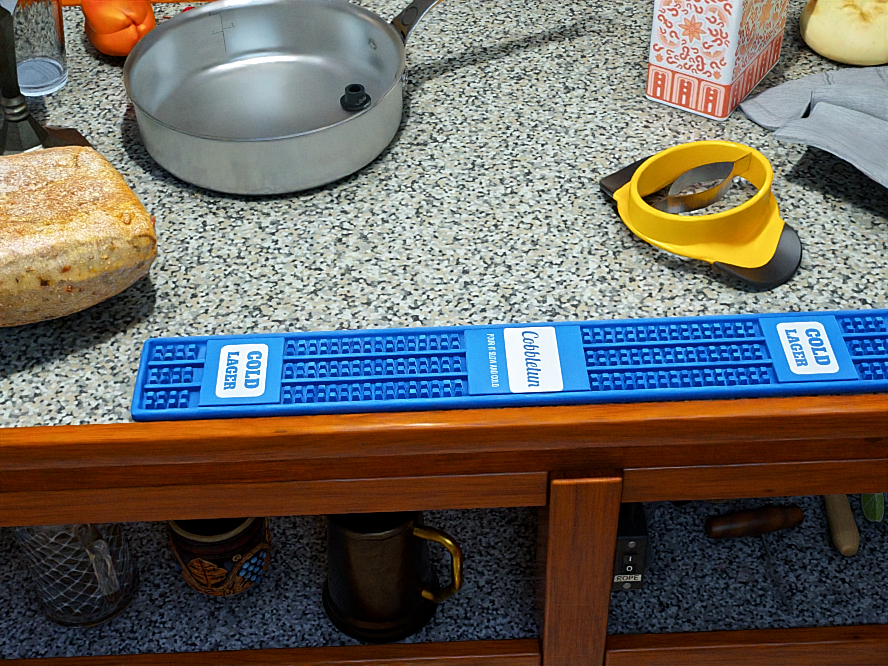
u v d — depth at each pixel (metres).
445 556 1.242
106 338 1.048
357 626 1.165
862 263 1.099
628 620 1.184
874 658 1.165
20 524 1.023
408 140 1.248
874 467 1.012
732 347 1.011
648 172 1.129
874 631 1.156
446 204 1.172
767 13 1.250
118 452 0.970
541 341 1.020
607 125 1.261
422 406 0.976
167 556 1.249
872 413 0.969
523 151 1.231
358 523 1.202
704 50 1.223
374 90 1.309
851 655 1.161
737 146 1.140
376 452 0.979
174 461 0.978
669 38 1.237
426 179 1.201
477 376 0.992
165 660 1.149
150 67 1.267
